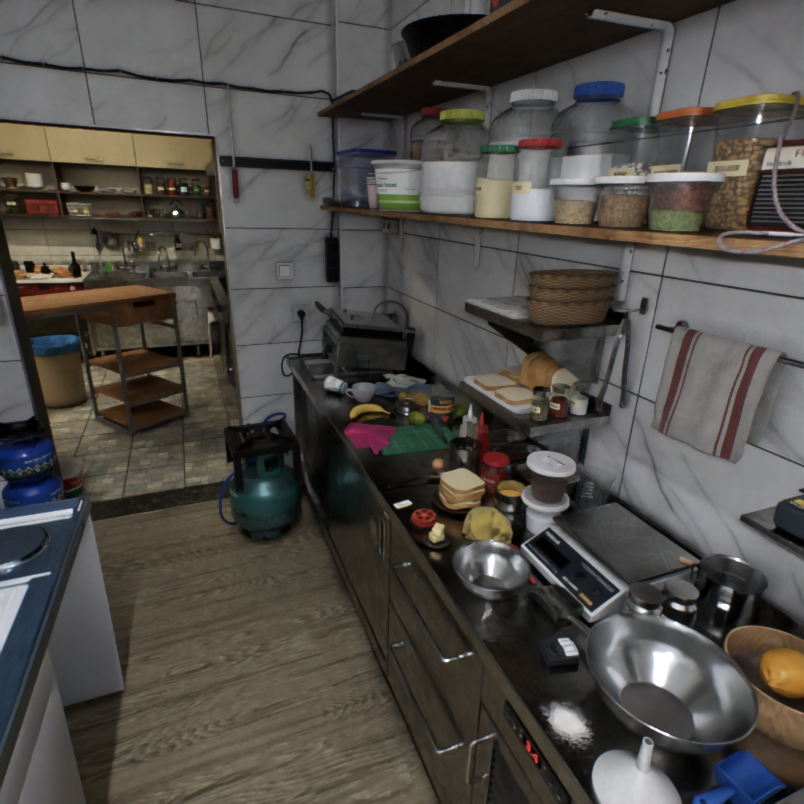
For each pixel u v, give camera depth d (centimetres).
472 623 107.8
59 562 135.9
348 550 213.0
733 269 108.2
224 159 249.0
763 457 106.7
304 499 309.7
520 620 108.9
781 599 106.8
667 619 97.8
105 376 507.0
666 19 113.0
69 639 175.6
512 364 185.7
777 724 86.1
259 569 251.0
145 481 324.9
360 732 176.5
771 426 104.6
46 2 210.6
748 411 102.1
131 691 189.2
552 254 159.5
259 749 170.5
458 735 127.3
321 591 238.0
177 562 254.5
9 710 97.8
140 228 572.1
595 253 143.0
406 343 253.5
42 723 110.8
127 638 211.2
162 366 393.1
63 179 533.5
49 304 333.1
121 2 218.6
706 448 110.7
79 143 502.8
